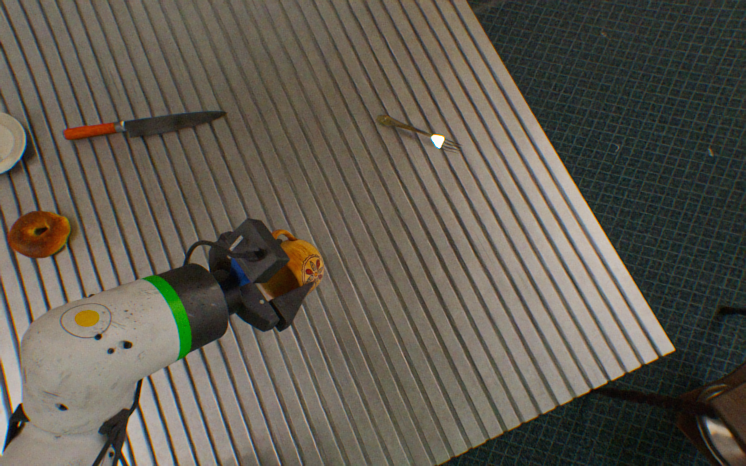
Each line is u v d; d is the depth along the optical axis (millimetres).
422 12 1102
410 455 881
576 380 890
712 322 1749
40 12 1126
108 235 992
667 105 1957
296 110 1049
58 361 469
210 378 927
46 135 1052
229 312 630
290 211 990
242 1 1130
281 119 1054
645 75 1993
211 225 989
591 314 929
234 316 942
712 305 1763
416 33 1090
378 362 910
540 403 882
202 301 575
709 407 1198
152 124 1038
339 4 1104
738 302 1762
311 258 747
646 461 1648
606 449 1661
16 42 1111
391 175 1000
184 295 565
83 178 1028
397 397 894
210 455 883
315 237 987
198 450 886
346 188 998
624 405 1692
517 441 1677
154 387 927
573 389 887
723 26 2030
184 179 1015
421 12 1105
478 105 1031
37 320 490
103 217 1002
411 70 1057
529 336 911
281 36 1090
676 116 1944
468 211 975
